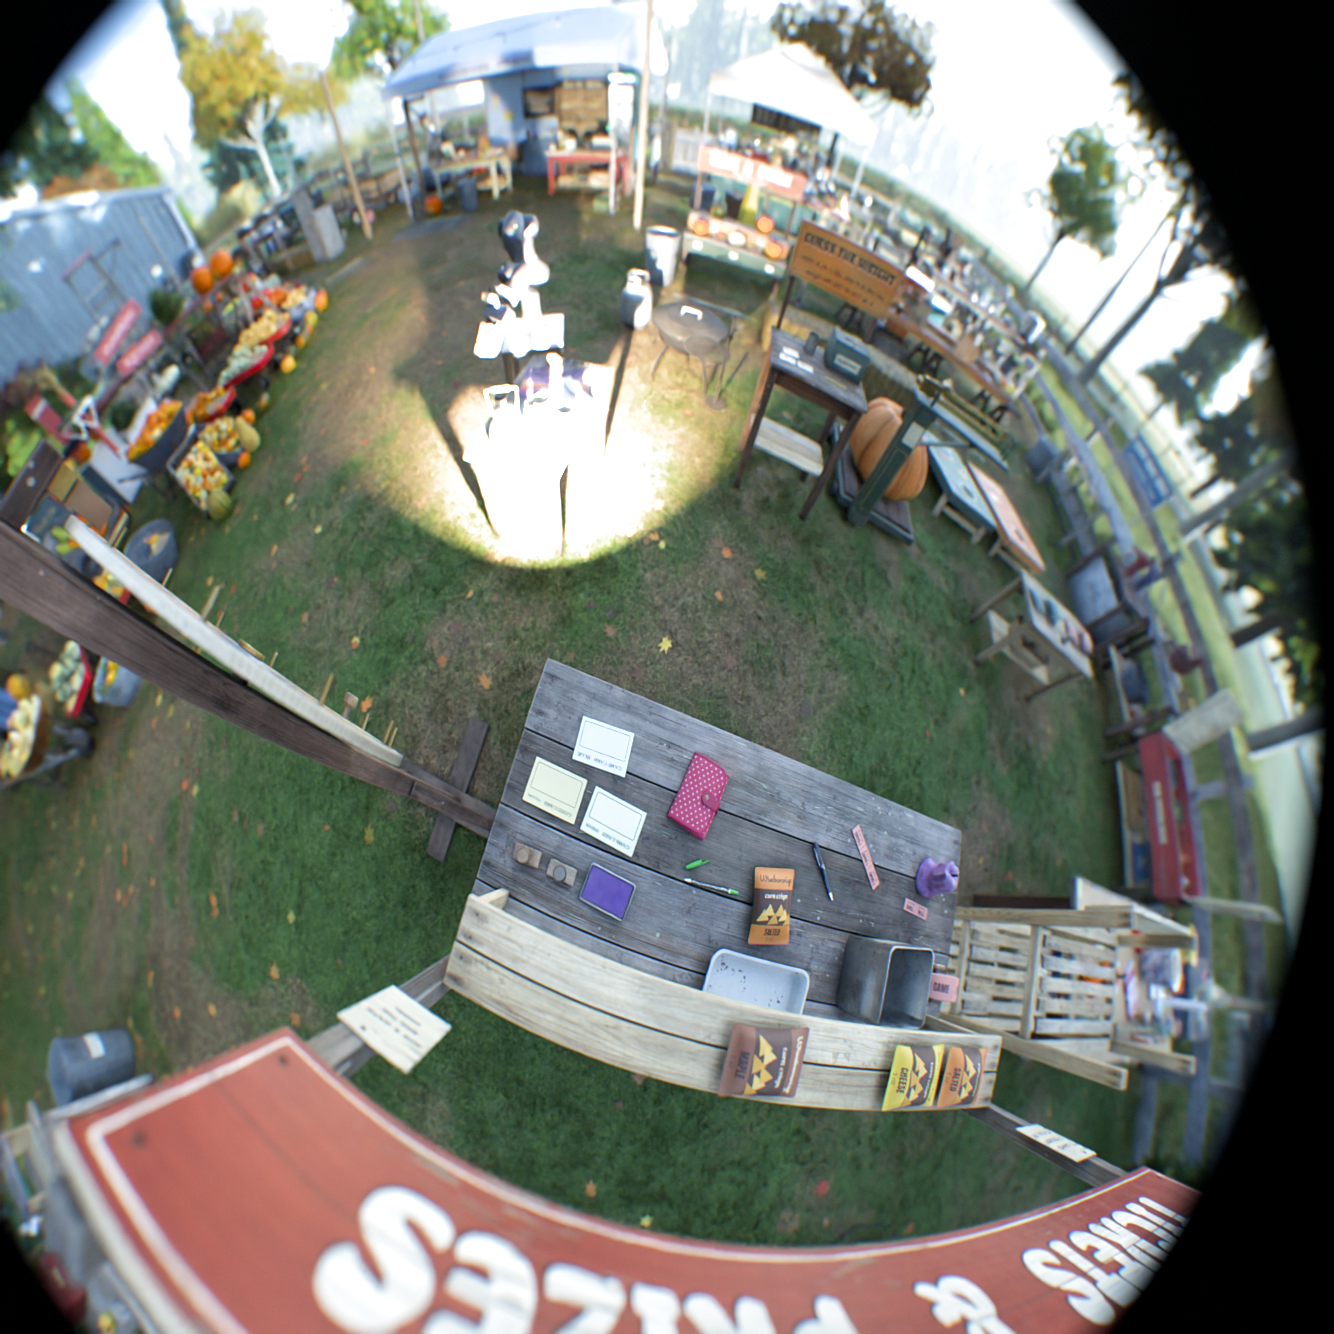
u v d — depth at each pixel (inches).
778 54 98.89
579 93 166.13
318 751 28.25
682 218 173.82
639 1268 5.69
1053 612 53.40
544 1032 19.12
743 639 76.95
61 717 69.17
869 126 98.61
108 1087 31.04
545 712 35.71
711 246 121.12
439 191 195.19
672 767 34.19
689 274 134.91
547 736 35.08
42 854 52.10
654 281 130.05
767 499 89.71
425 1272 4.07
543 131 198.38
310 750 27.18
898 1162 41.15
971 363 101.53
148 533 80.29
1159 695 65.27
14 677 51.33
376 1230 4.45
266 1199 3.56
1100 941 20.25
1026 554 77.10
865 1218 37.71
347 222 227.45
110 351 63.49
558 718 35.54
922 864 29.99
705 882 31.11
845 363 57.29
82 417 64.15
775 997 27.59
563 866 29.47
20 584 4.92
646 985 20.04
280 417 109.27
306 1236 3.43
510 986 19.96
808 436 98.10
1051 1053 15.68
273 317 112.93
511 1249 5.46
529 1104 50.56
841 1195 40.70
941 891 26.65
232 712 18.47
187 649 15.03
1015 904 46.83
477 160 172.33
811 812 32.68
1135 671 56.78
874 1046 17.62
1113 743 67.10
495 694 73.16
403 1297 3.36
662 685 74.23
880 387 102.67
